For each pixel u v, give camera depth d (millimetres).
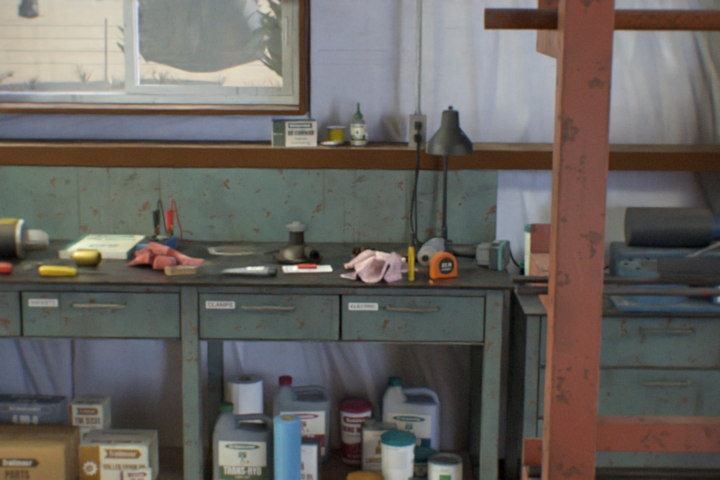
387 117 4414
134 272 3790
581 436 1584
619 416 1617
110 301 3724
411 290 3696
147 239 4083
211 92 4383
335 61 4371
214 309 3722
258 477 3939
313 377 4585
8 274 3750
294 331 3730
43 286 3717
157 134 4460
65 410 4284
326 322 3723
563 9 1496
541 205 4455
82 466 3983
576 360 1566
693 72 4350
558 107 1530
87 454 3975
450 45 4346
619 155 4206
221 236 4277
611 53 1495
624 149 4261
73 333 3745
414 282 3683
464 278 3740
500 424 4609
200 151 4232
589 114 1508
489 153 4213
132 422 4638
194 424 3782
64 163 4249
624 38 4330
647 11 1559
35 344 4579
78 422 4220
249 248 4160
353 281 3690
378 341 3734
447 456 3987
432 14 4324
